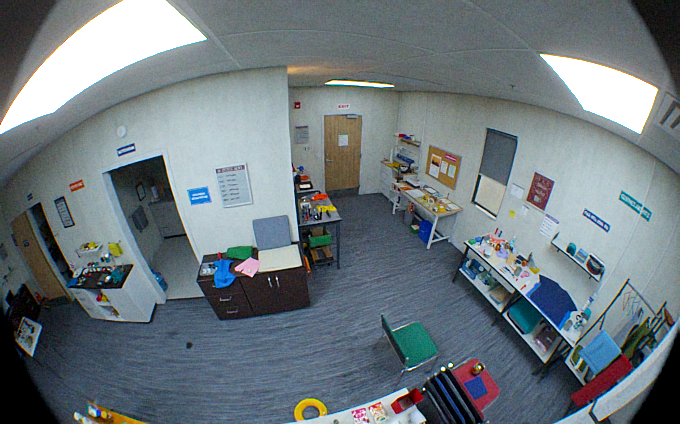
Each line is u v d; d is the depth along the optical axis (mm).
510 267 2068
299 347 2063
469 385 1035
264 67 1542
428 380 1039
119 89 750
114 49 283
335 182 5229
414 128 4376
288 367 1833
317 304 2623
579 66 329
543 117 1685
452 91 2901
